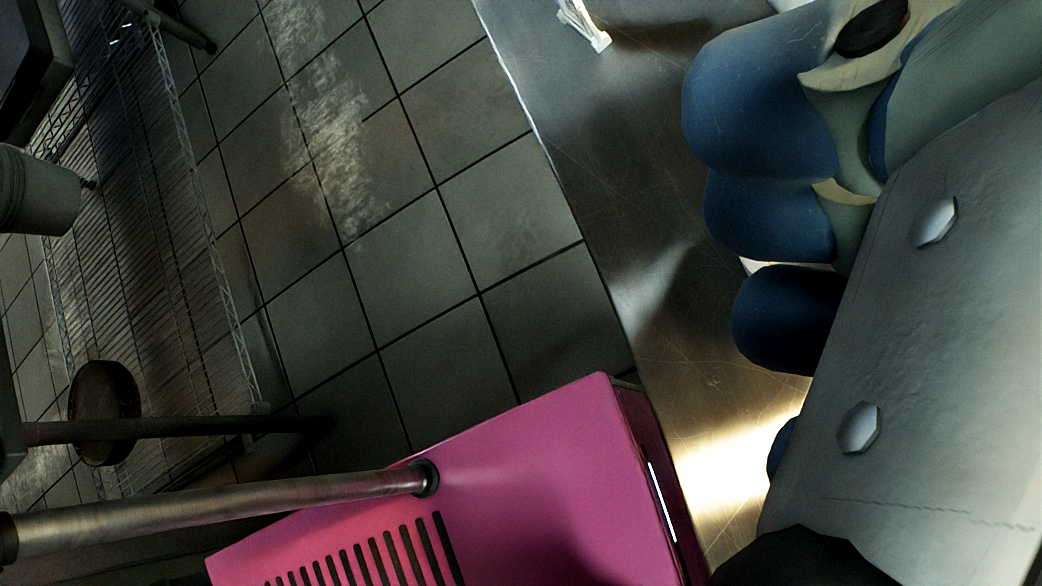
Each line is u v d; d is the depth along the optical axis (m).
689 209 0.394
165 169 1.845
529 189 1.314
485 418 1.481
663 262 0.411
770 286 0.075
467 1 1.268
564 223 1.296
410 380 1.556
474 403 1.486
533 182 1.306
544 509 0.788
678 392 0.427
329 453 1.716
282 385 1.753
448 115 1.360
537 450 0.778
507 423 0.789
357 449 1.669
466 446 0.822
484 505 0.826
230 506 0.568
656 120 0.388
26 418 2.519
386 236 1.508
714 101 0.050
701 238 0.395
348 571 0.950
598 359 1.327
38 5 1.545
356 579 0.948
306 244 1.627
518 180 1.321
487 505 0.824
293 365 1.722
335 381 1.663
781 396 0.393
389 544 0.906
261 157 1.646
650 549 0.734
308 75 1.518
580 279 1.308
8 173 1.474
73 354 2.252
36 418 2.468
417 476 0.825
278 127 1.599
